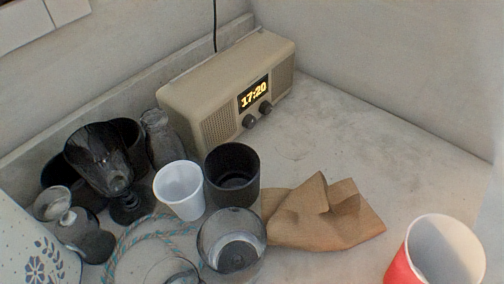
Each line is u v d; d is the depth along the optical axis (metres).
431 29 0.484
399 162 0.547
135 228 0.455
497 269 0.685
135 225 0.452
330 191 0.499
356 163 0.545
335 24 0.599
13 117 0.412
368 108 0.644
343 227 0.449
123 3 0.475
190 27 0.613
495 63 0.446
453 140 0.576
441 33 0.477
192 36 0.629
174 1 0.553
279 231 0.410
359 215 0.454
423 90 0.558
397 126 0.609
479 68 0.468
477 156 0.560
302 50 0.695
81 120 0.488
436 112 0.566
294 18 0.656
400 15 0.505
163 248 0.435
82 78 0.478
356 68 0.628
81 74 0.474
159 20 0.547
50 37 0.407
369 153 0.561
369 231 0.430
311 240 0.413
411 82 0.565
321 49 0.658
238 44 0.576
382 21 0.532
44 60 0.415
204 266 0.419
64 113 0.479
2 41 0.345
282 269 0.418
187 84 0.493
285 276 0.411
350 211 0.426
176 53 0.604
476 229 0.662
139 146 0.467
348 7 0.559
